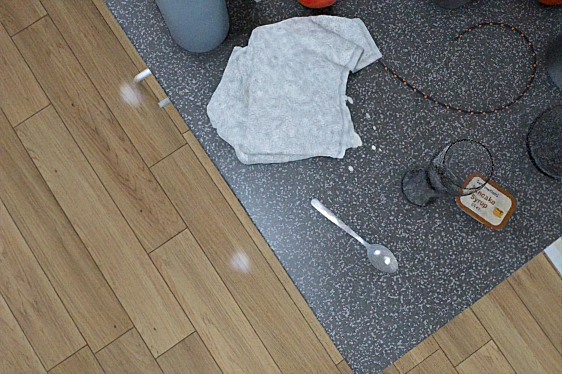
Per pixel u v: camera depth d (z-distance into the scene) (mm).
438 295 572
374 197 589
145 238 1475
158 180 1501
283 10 623
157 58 613
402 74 612
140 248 1471
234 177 591
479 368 1425
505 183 592
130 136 1521
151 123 1528
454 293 572
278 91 554
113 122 1527
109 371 1418
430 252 579
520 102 607
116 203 1490
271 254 1470
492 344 1435
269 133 547
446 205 588
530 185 592
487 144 599
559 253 1472
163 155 1513
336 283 573
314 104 565
